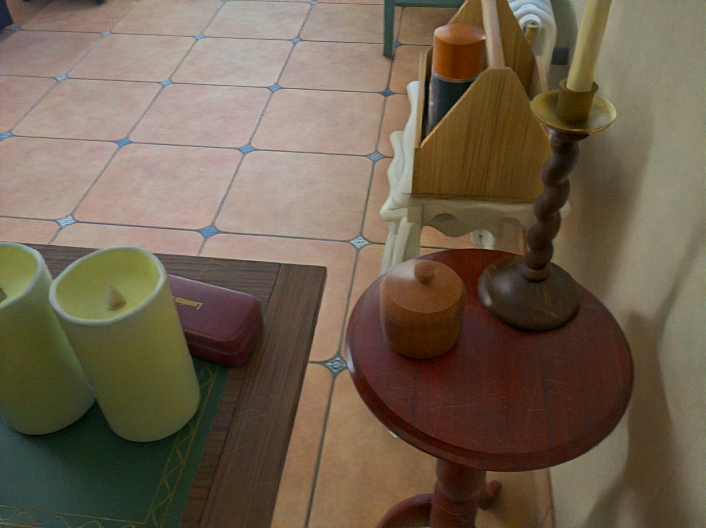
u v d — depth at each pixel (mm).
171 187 2067
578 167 1152
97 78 2638
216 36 2923
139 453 522
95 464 515
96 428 540
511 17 1023
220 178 2099
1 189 2076
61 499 494
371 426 1400
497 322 733
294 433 1390
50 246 716
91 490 499
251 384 571
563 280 755
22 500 494
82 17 3115
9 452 525
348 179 2081
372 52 2770
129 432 516
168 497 493
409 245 1005
